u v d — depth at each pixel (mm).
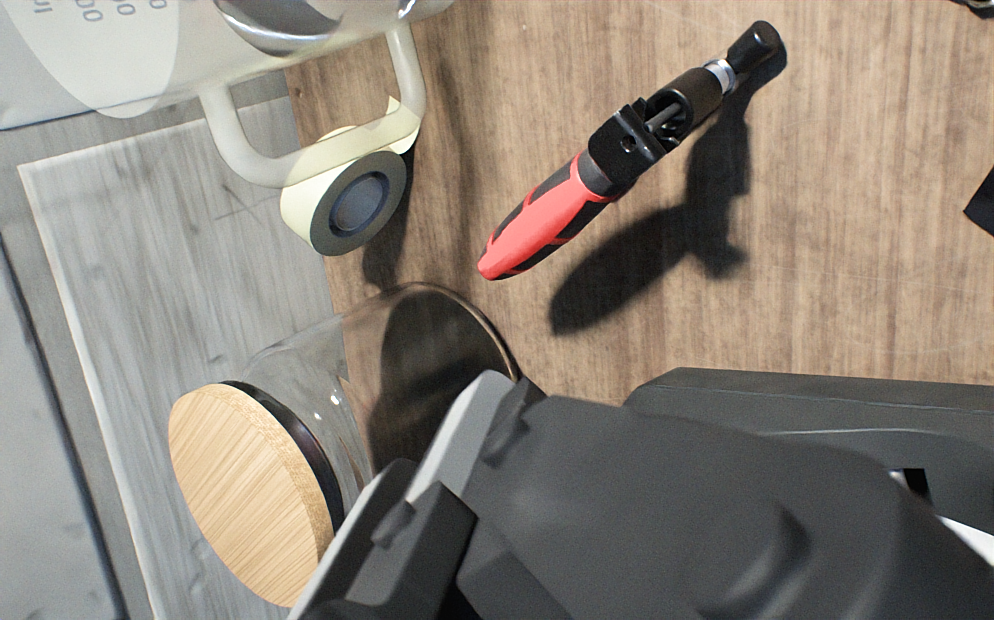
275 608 538
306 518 360
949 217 291
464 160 413
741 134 324
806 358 339
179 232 453
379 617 78
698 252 352
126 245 436
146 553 473
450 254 442
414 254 459
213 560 502
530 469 73
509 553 82
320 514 362
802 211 320
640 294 377
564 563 54
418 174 436
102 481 450
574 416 74
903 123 290
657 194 354
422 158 430
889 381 318
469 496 83
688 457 51
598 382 409
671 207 352
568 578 52
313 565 369
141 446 460
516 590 84
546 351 423
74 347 429
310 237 415
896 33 282
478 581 86
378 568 92
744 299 346
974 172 282
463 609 89
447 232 437
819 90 302
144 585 477
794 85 306
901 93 287
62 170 411
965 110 278
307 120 475
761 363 352
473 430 122
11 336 407
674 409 338
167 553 481
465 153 411
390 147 427
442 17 392
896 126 291
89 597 455
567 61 359
